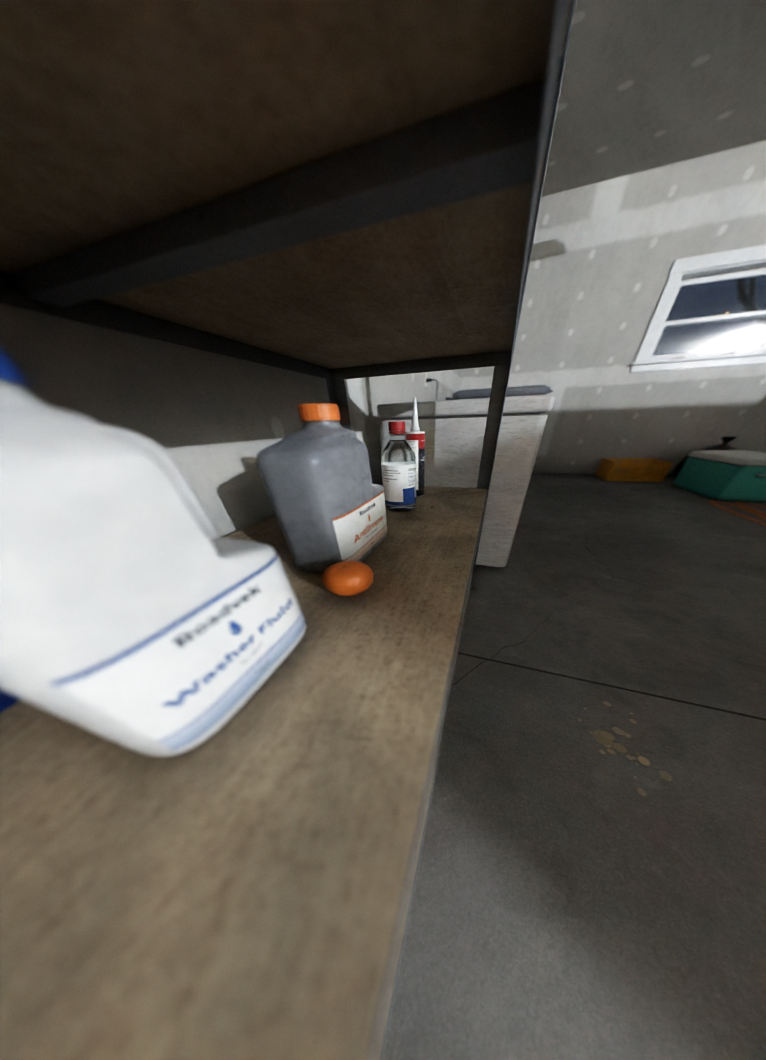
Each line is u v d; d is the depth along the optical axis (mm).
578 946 340
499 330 469
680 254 2049
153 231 202
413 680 219
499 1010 305
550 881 388
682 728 572
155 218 197
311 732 184
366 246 235
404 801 149
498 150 137
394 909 116
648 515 1785
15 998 100
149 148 148
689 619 873
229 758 171
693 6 1130
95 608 111
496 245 240
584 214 2067
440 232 221
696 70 1341
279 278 281
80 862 132
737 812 449
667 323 2314
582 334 2464
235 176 166
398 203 168
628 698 636
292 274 275
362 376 735
